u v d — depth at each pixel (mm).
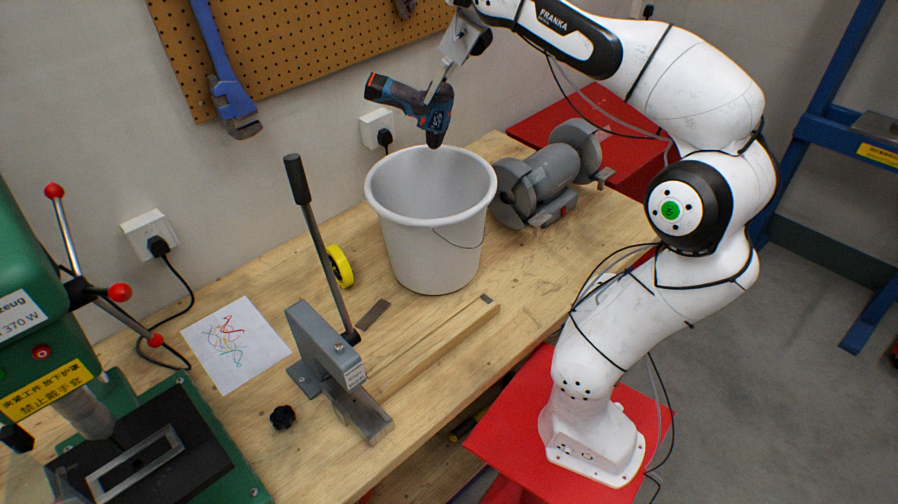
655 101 664
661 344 2241
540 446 1126
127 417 888
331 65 1265
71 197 1046
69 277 1123
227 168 1245
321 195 1485
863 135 1883
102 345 1234
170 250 1179
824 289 2437
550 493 1056
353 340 999
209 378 1162
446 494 1577
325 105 1342
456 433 1686
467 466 1636
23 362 569
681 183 619
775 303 2384
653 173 1778
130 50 986
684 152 691
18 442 609
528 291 1320
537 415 1178
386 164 1263
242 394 1132
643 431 1145
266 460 1026
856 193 2275
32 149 960
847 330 2269
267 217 1396
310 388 1124
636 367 2163
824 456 1882
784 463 1868
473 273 1326
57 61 919
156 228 1156
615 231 1471
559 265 1382
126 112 1036
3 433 599
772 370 2138
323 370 1108
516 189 1360
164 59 1034
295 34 1163
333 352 959
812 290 2434
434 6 1385
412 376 1134
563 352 851
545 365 1270
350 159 1490
